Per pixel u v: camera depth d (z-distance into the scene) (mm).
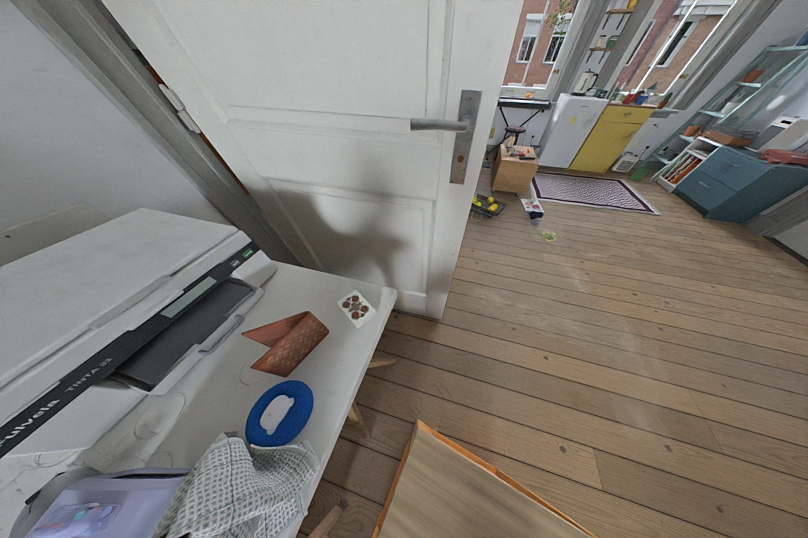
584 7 2151
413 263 829
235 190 673
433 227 640
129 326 282
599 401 940
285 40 369
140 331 301
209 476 200
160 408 316
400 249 776
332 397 329
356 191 612
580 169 2908
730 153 1947
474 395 949
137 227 392
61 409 250
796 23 1848
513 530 258
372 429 859
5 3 316
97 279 303
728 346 1132
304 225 800
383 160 502
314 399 327
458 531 257
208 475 201
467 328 1183
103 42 395
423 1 296
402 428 862
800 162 1638
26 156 355
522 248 1690
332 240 836
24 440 231
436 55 341
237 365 360
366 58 362
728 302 1342
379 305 451
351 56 365
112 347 278
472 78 345
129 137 454
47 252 341
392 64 360
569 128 2513
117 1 378
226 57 412
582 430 865
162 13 385
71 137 390
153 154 493
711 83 2241
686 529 686
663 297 1361
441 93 377
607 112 2341
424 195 554
